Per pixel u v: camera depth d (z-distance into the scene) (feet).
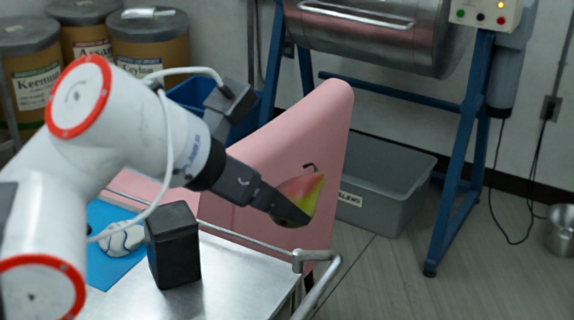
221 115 2.182
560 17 8.067
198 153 2.043
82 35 10.995
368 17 7.018
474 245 8.474
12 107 9.285
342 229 8.751
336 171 6.279
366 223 8.661
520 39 6.839
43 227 1.636
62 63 10.602
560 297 7.652
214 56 11.416
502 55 7.091
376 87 9.184
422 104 8.913
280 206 2.361
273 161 5.026
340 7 7.147
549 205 9.239
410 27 6.706
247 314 3.701
